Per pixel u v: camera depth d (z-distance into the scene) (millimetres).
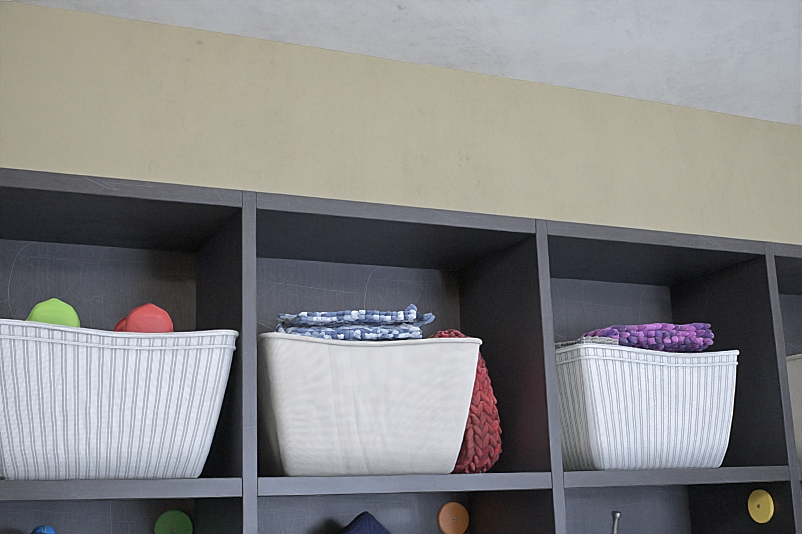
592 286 1970
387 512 1700
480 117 1960
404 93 1903
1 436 1267
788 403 1757
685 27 1818
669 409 1675
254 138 1760
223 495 1331
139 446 1331
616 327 1694
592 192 2030
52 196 1352
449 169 1906
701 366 1713
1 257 1539
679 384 1688
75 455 1300
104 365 1325
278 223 1515
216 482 1331
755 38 1869
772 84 2079
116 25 1703
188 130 1714
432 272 1835
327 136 1818
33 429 1283
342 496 1675
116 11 1689
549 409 1559
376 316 1493
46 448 1287
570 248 1721
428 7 1717
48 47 1648
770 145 2262
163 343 1356
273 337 1420
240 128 1754
